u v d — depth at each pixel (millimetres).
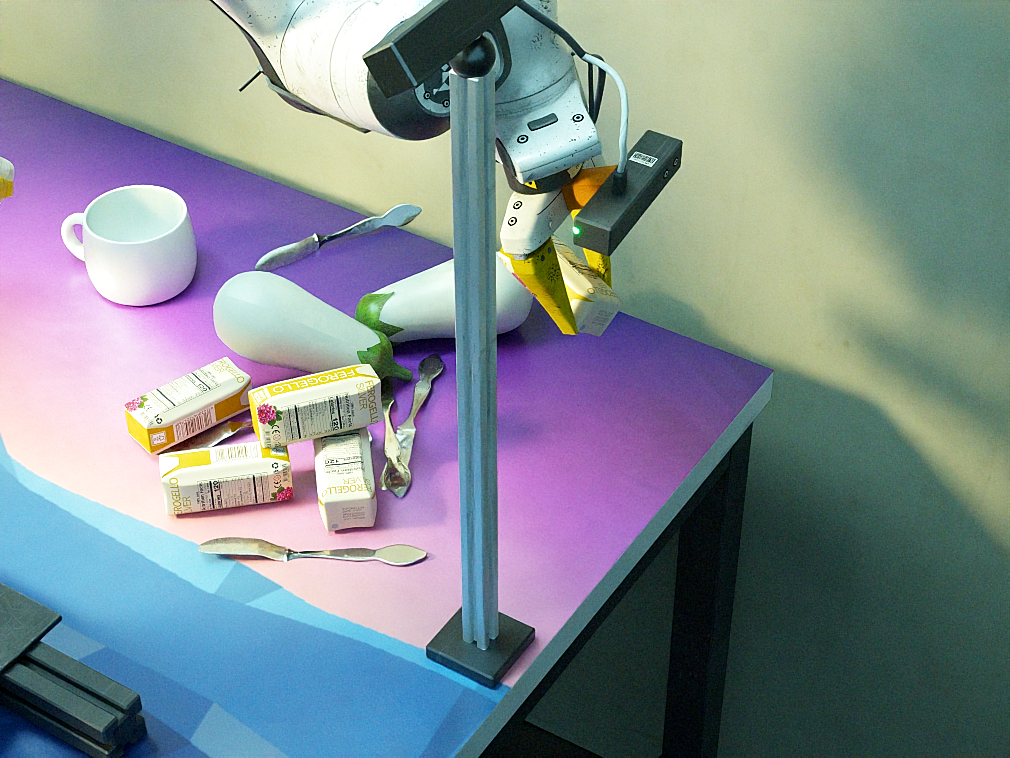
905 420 1710
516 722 1449
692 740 1932
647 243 1757
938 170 1543
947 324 1625
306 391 1508
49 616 1379
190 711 1370
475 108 1101
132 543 1502
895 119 1538
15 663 1352
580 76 1688
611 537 1505
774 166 1630
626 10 1621
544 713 2263
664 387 1646
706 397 1636
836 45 1529
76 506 1534
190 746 1345
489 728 1377
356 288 1757
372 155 1886
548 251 1416
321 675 1396
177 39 1943
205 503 1514
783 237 1668
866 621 1882
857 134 1566
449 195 1860
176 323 1717
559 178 1399
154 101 2017
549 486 1551
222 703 1375
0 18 2077
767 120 1607
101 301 1743
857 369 1707
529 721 2289
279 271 1777
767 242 1680
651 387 1646
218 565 1483
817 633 1930
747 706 2054
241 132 1971
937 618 1827
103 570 1479
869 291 1650
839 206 1617
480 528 1319
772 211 1658
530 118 1346
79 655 1411
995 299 1584
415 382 1653
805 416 1772
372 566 1481
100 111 2075
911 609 1839
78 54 2041
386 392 1637
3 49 2105
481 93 1098
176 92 1990
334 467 1509
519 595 1457
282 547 1495
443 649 1399
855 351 1696
